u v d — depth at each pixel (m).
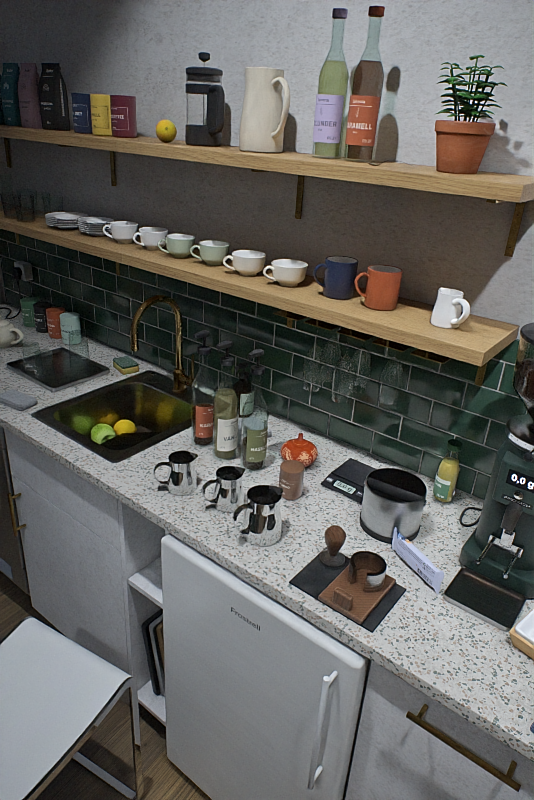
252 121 1.409
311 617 1.161
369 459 1.682
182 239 1.710
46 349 2.296
